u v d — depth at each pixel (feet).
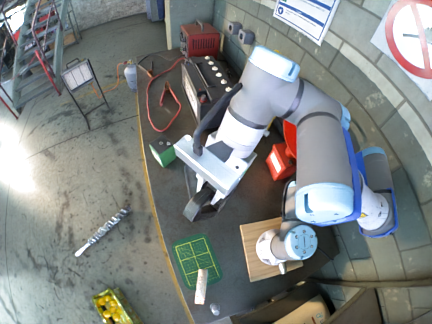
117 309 3.073
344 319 1.076
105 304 3.076
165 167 2.212
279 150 2.015
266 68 0.554
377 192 0.748
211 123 2.484
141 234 4.264
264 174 2.301
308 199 0.469
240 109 0.700
